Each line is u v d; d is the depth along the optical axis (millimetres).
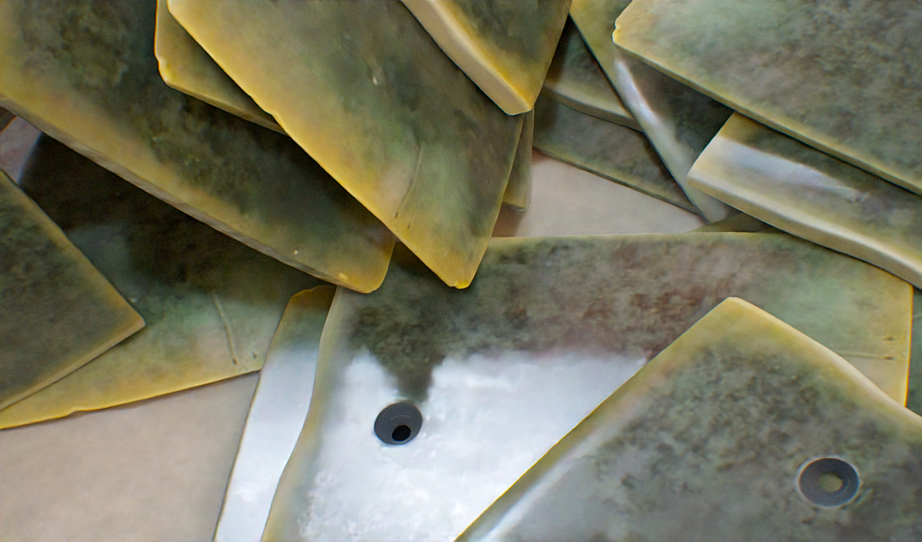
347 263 536
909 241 498
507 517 488
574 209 594
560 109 604
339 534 515
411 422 529
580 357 517
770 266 514
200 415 584
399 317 543
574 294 528
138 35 479
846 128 512
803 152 519
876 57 522
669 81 576
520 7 563
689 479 479
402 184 512
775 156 519
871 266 506
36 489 583
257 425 561
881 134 510
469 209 539
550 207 596
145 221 611
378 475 520
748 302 510
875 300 500
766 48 529
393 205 508
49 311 568
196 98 493
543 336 524
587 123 600
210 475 574
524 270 538
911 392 493
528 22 565
